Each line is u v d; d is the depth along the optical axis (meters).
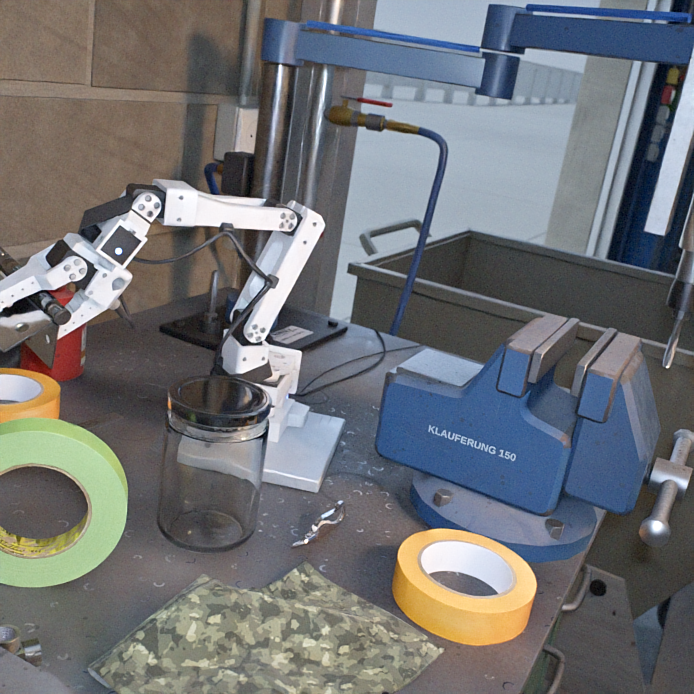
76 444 0.597
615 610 1.539
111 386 0.998
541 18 1.017
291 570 0.700
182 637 0.570
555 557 0.775
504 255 2.208
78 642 0.582
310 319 1.327
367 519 0.796
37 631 0.586
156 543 0.707
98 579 0.650
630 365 0.750
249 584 0.673
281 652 0.591
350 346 1.268
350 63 1.113
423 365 0.842
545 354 0.731
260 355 0.842
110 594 0.635
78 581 0.644
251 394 0.702
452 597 0.647
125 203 0.743
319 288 1.583
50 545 0.634
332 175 1.509
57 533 0.700
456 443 0.800
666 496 0.718
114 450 0.850
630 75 4.431
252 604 0.599
